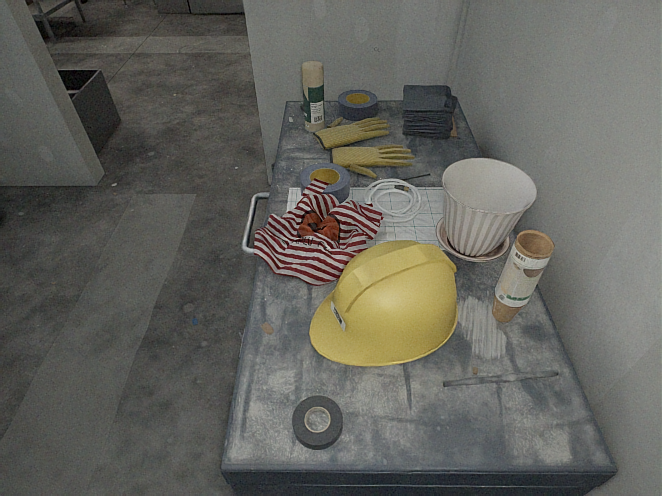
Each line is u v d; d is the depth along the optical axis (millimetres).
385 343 742
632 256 755
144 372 1561
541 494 727
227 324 1707
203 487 1289
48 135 2151
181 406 1469
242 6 4389
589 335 884
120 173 2450
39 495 1278
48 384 1531
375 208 1073
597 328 857
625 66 774
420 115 1276
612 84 811
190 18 4374
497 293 791
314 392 739
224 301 1789
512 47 1273
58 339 1664
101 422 1432
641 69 733
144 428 1417
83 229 2115
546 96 1066
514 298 767
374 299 716
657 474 697
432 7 1723
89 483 1300
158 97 3123
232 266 1929
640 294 735
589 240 885
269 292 897
